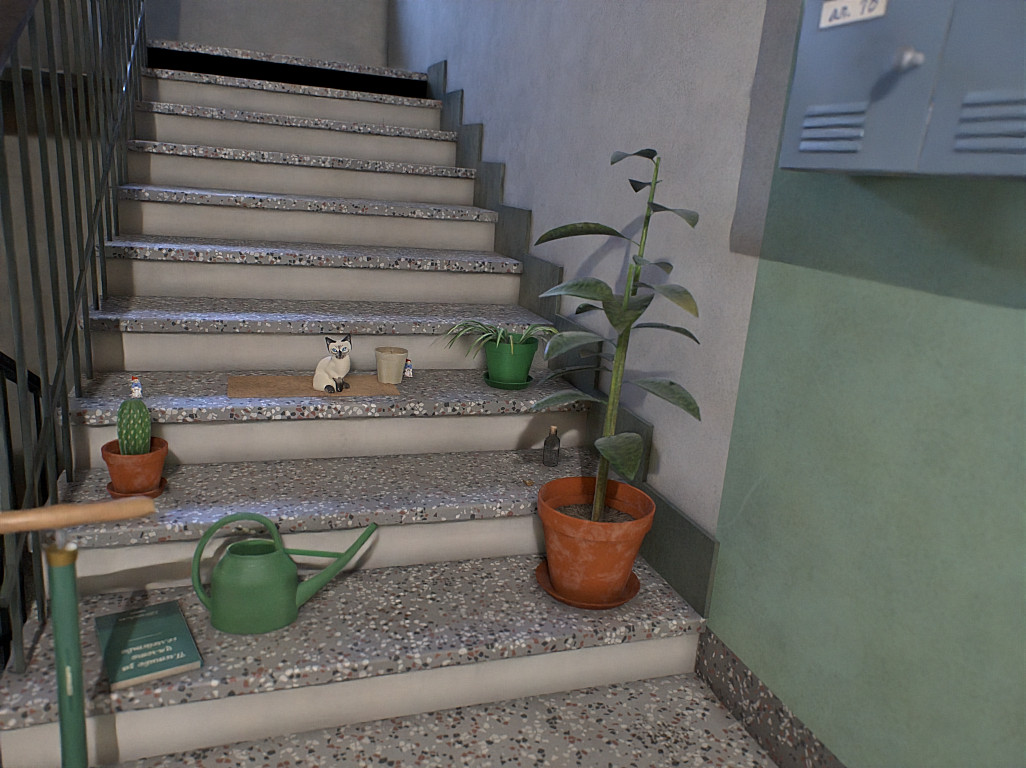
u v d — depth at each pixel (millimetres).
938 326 1091
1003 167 865
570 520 1560
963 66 911
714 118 1587
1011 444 994
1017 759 998
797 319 1360
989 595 1027
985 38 885
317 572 1686
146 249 2240
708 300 1614
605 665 1605
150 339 2037
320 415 1890
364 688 1440
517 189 2693
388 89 3815
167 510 1600
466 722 1478
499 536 1804
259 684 1347
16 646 1295
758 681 1480
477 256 2692
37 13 3009
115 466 1596
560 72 2326
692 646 1665
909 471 1141
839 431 1270
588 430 2141
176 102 3277
